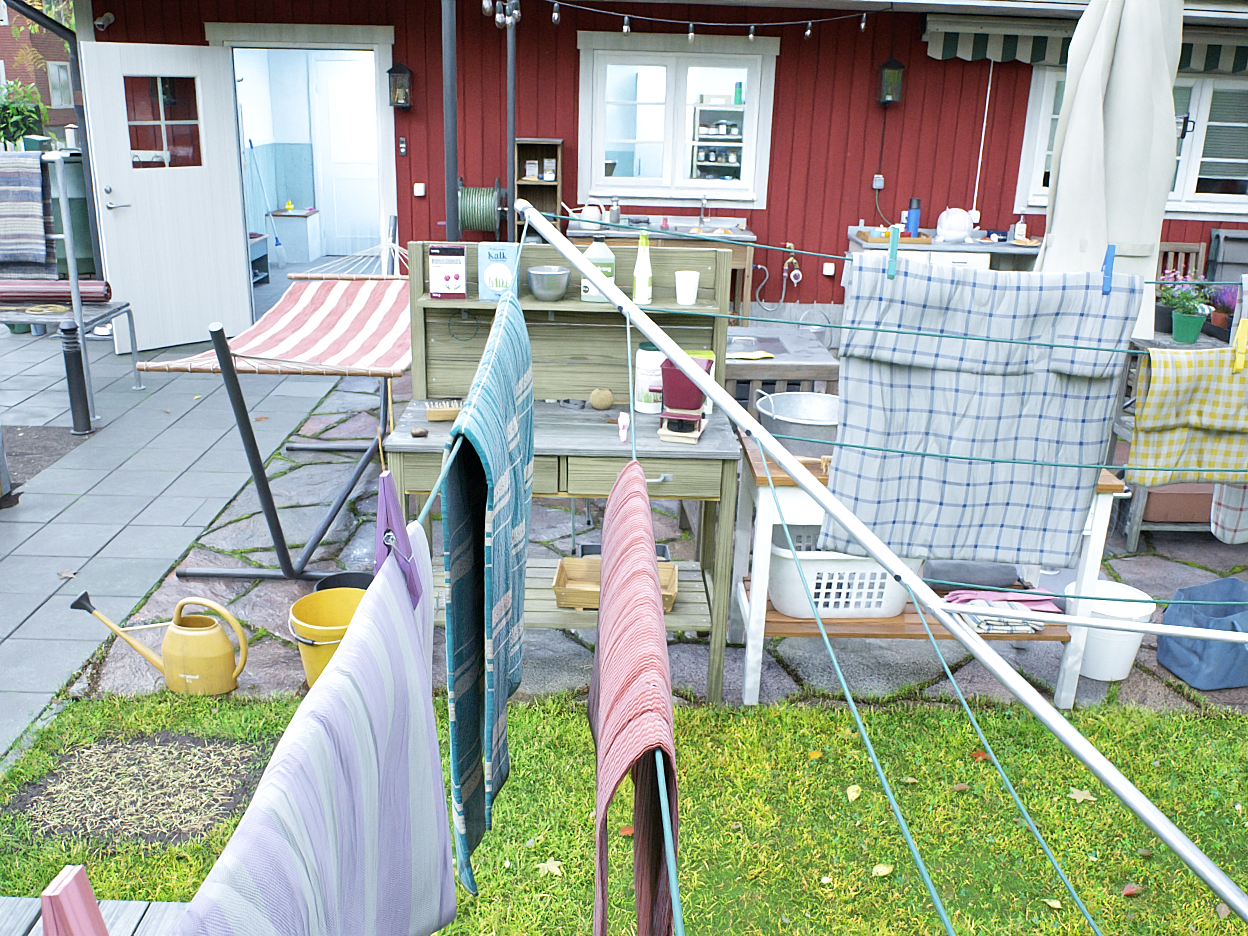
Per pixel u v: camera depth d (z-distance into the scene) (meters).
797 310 8.382
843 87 7.840
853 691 3.593
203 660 3.401
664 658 0.714
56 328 8.376
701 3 7.577
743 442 3.516
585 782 3.082
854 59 7.787
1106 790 3.093
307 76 11.512
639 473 1.015
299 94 11.572
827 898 2.657
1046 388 1.635
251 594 4.141
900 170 8.038
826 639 0.907
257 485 3.729
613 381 3.646
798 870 2.755
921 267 1.563
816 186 8.070
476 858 2.748
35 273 5.943
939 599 1.211
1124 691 3.631
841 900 2.653
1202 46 7.608
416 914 0.558
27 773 3.004
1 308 6.256
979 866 2.748
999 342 1.595
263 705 3.373
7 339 7.996
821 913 2.611
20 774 2.998
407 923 0.554
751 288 8.317
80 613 3.951
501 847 2.800
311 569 4.369
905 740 3.327
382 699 0.464
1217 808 3.033
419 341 3.565
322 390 6.887
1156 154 3.714
